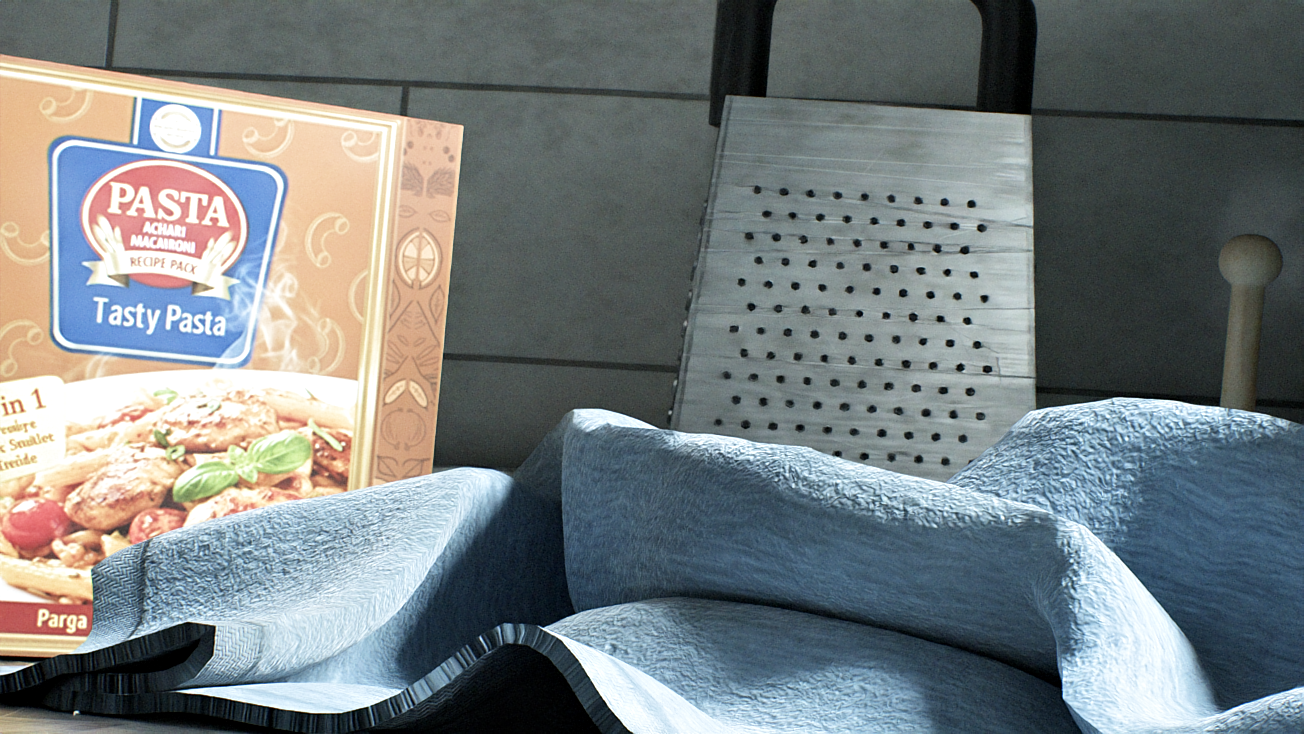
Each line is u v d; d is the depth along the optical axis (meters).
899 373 0.774
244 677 0.422
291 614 0.428
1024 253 0.778
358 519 0.489
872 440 0.771
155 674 0.415
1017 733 0.405
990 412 0.772
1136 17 0.943
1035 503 0.435
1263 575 0.422
